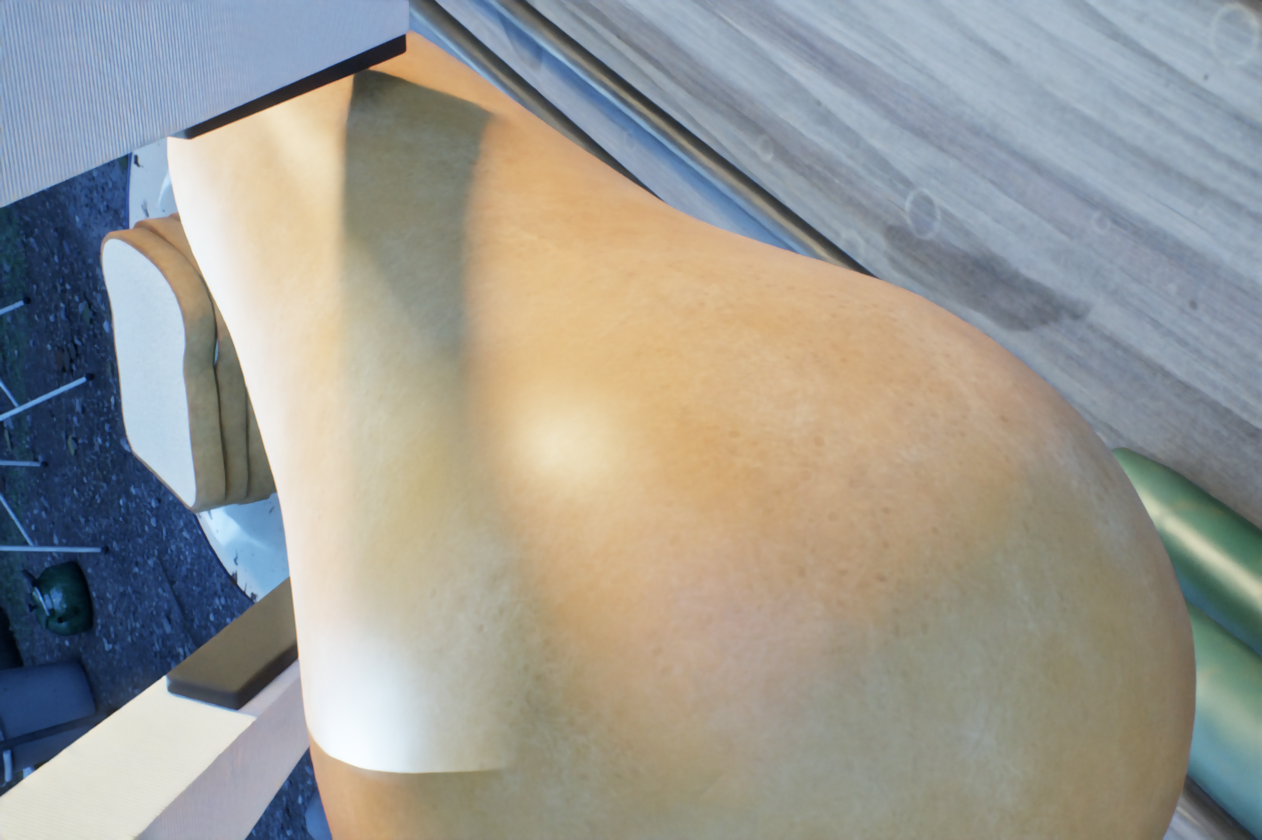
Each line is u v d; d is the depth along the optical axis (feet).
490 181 0.486
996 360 0.419
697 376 0.390
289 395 0.482
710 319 0.406
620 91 1.668
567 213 0.468
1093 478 0.405
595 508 0.376
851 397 0.387
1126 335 1.266
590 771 0.367
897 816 0.363
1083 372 1.308
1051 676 0.374
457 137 0.508
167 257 2.545
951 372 0.403
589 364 0.402
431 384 0.427
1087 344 1.299
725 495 0.370
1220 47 1.153
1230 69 1.150
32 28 0.374
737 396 0.385
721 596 0.362
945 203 1.396
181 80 0.425
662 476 0.374
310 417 0.467
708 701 0.360
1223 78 1.156
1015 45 1.301
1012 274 1.349
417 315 0.448
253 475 2.669
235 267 0.525
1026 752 0.371
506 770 0.375
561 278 0.436
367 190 0.494
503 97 0.545
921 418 0.387
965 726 0.365
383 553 0.410
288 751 0.531
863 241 1.489
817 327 0.404
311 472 0.457
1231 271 1.180
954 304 1.410
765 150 1.578
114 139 0.405
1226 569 1.142
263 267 0.508
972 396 0.398
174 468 2.662
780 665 0.359
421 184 0.488
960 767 0.365
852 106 1.467
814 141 1.517
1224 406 1.207
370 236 0.479
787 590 0.362
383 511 0.417
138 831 0.464
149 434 2.736
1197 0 1.163
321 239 0.491
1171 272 1.222
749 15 1.559
